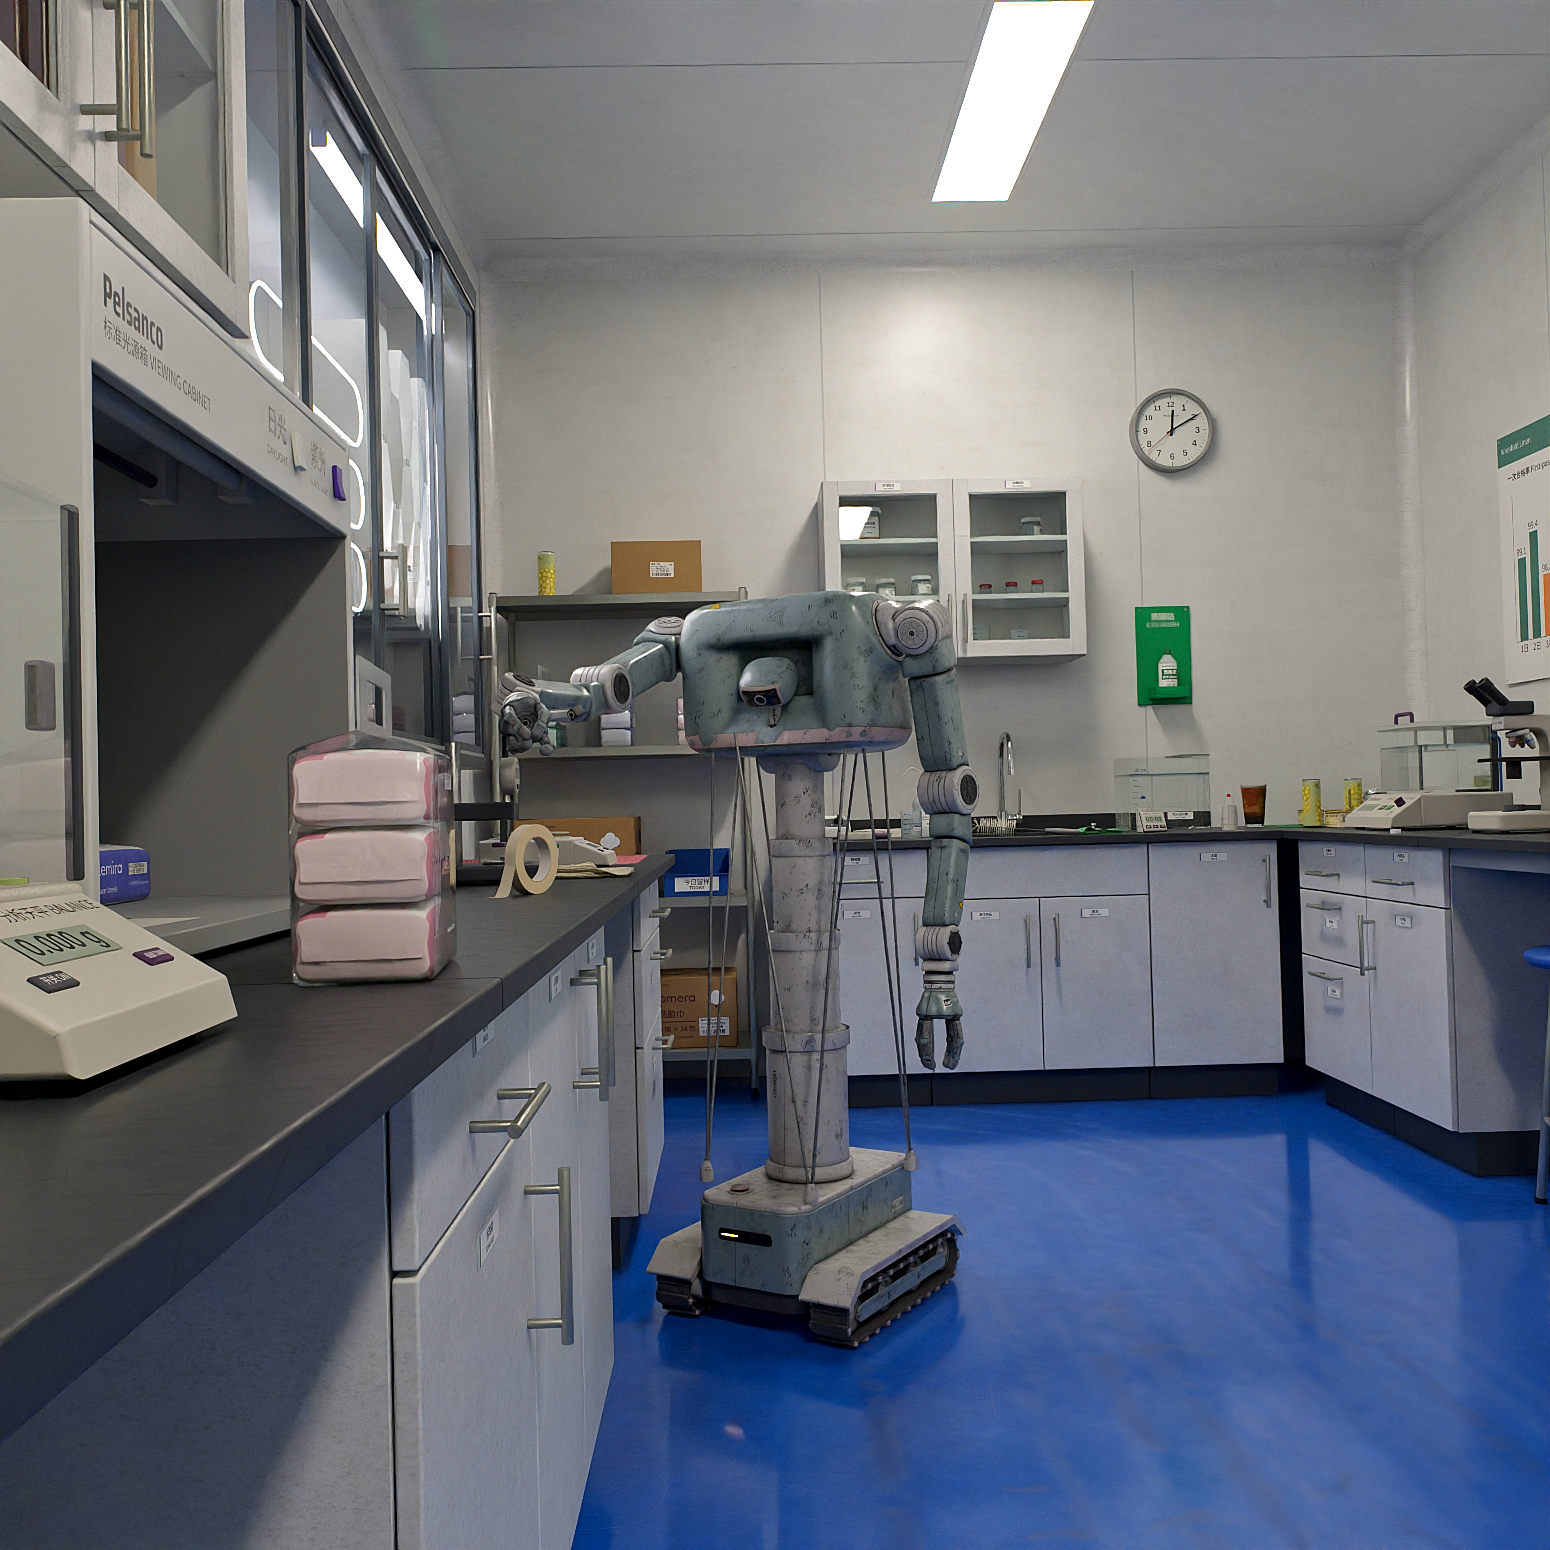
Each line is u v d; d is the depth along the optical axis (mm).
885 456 5227
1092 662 5230
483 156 4348
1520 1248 3002
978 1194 3520
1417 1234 3114
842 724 2654
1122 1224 3242
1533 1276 2828
